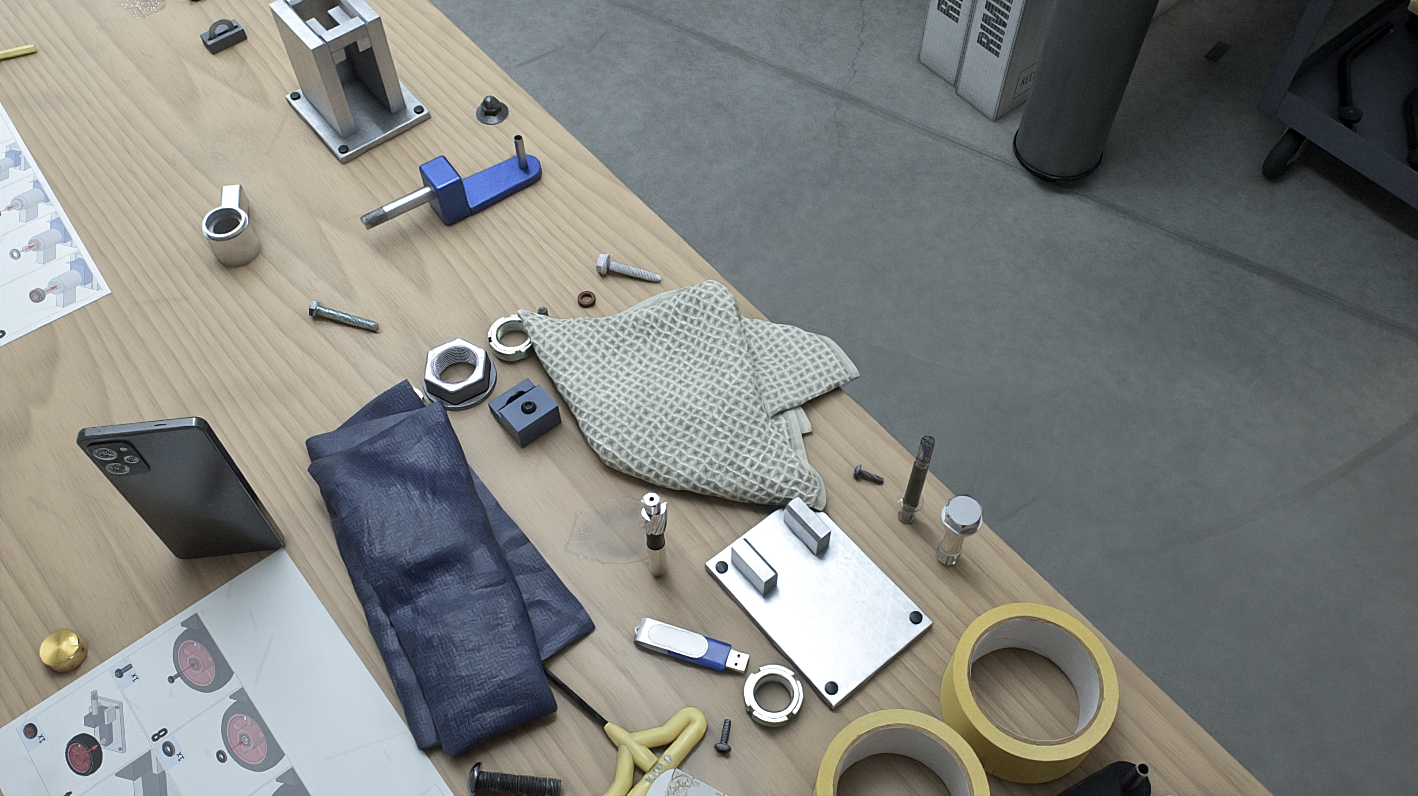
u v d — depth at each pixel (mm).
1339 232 2108
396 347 925
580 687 775
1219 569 1753
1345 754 1603
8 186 1020
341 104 1011
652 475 843
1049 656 779
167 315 944
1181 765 745
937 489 853
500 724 742
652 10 2447
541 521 841
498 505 845
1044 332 1992
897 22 2422
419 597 787
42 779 744
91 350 926
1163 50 2371
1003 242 2100
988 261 2077
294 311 945
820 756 749
